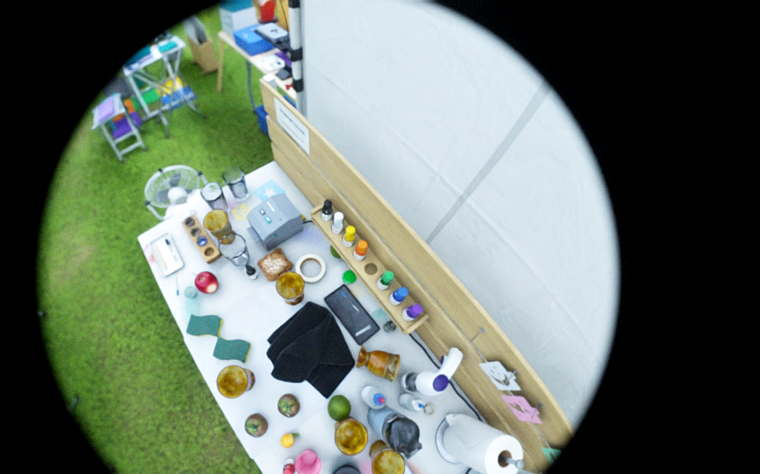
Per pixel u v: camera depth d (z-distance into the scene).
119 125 2.198
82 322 1.540
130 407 1.382
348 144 0.940
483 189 0.580
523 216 0.528
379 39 0.557
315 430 0.741
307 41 0.767
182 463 1.295
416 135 0.658
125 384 1.426
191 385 1.451
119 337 1.522
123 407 1.367
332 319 0.836
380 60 0.597
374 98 0.697
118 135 2.146
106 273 1.672
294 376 0.778
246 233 0.964
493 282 0.716
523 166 0.467
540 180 0.452
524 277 0.611
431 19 0.423
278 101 0.735
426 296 0.667
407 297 0.742
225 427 1.370
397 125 0.690
